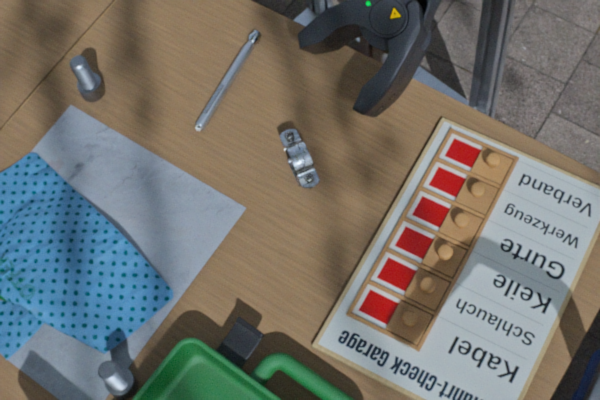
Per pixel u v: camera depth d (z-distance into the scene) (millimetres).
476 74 1539
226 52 1046
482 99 1587
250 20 1064
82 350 892
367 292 884
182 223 947
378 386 848
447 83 1894
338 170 960
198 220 947
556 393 1571
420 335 855
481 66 1510
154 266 927
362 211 935
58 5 1107
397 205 925
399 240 907
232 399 850
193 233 941
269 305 897
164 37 1065
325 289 899
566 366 838
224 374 861
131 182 976
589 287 872
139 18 1083
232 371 826
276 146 980
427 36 922
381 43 879
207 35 1060
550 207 907
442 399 828
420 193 929
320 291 898
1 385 882
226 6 1078
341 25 878
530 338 846
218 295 907
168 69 1043
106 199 969
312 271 909
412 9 855
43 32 1089
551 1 1970
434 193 923
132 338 893
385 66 866
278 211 944
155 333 894
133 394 865
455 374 838
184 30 1067
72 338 899
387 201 937
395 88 893
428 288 860
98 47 1068
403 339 855
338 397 808
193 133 998
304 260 916
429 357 848
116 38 1072
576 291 872
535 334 848
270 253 923
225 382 858
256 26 1059
